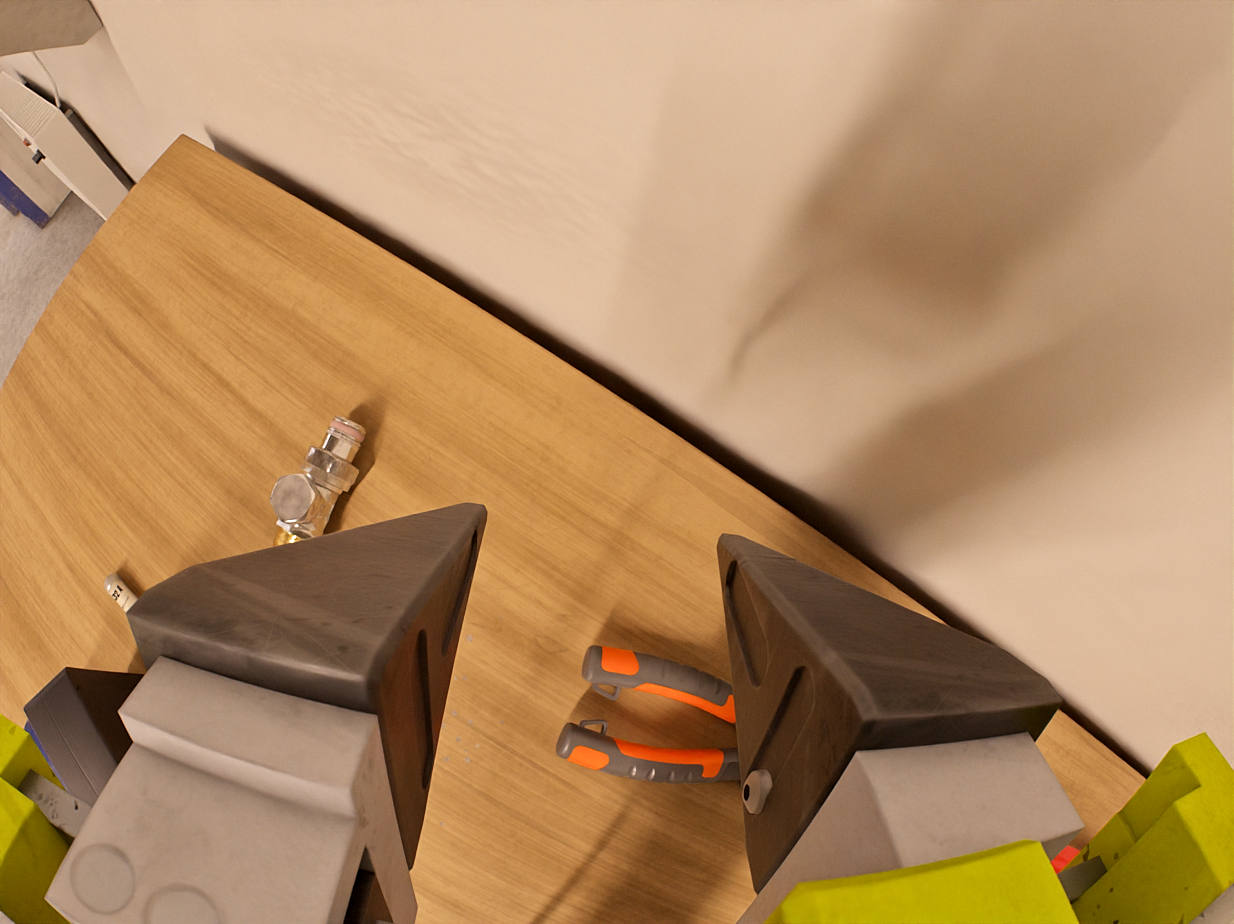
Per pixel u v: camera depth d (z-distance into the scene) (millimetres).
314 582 55
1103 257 102
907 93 105
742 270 209
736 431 343
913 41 91
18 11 152
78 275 313
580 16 136
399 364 331
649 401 383
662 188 192
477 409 331
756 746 69
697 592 327
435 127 227
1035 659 348
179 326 318
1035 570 251
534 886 285
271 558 59
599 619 318
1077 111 77
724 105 143
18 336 1097
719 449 384
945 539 292
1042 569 245
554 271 296
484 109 200
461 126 218
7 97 516
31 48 193
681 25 123
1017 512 223
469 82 187
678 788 305
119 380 306
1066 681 342
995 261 130
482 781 294
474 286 377
